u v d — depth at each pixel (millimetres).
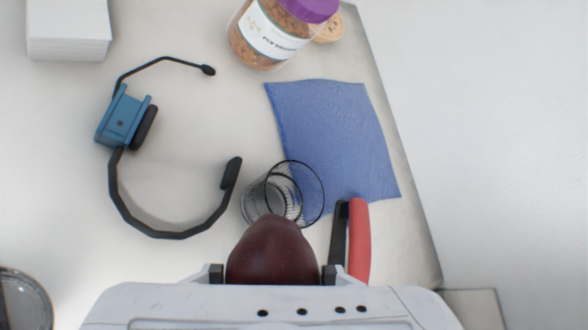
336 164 573
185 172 428
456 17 586
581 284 466
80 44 365
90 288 334
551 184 494
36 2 336
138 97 421
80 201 352
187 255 400
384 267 572
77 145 366
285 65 580
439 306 184
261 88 536
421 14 639
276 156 514
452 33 596
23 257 307
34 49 347
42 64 366
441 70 621
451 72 606
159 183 406
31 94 352
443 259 653
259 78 540
